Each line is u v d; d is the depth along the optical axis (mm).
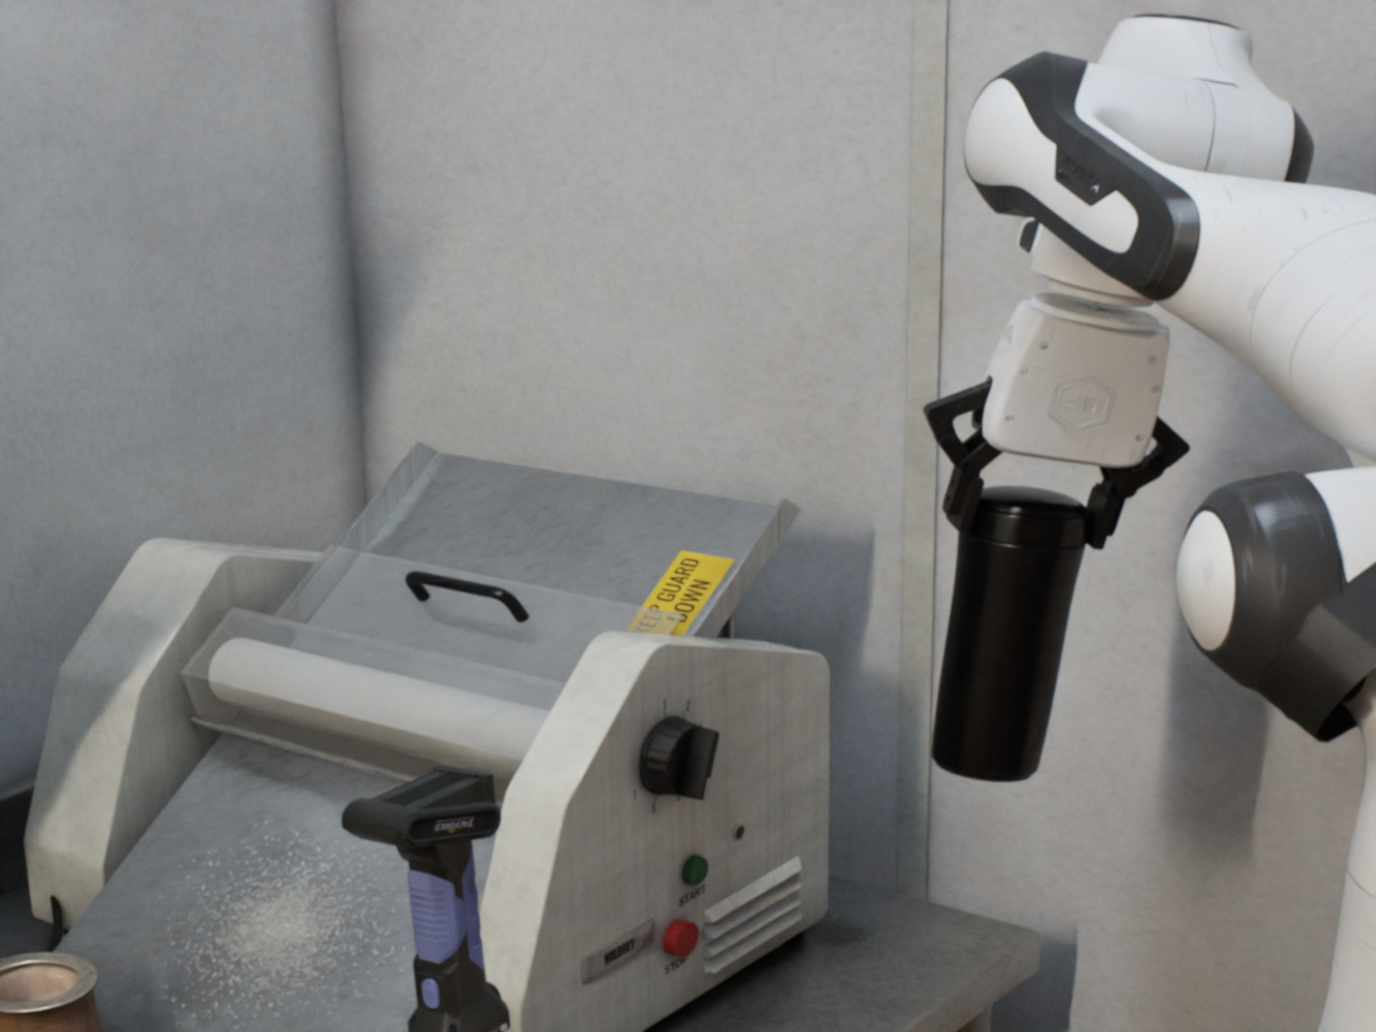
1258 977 1870
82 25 1984
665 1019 1791
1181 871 1887
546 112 2078
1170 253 1135
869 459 1965
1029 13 1758
